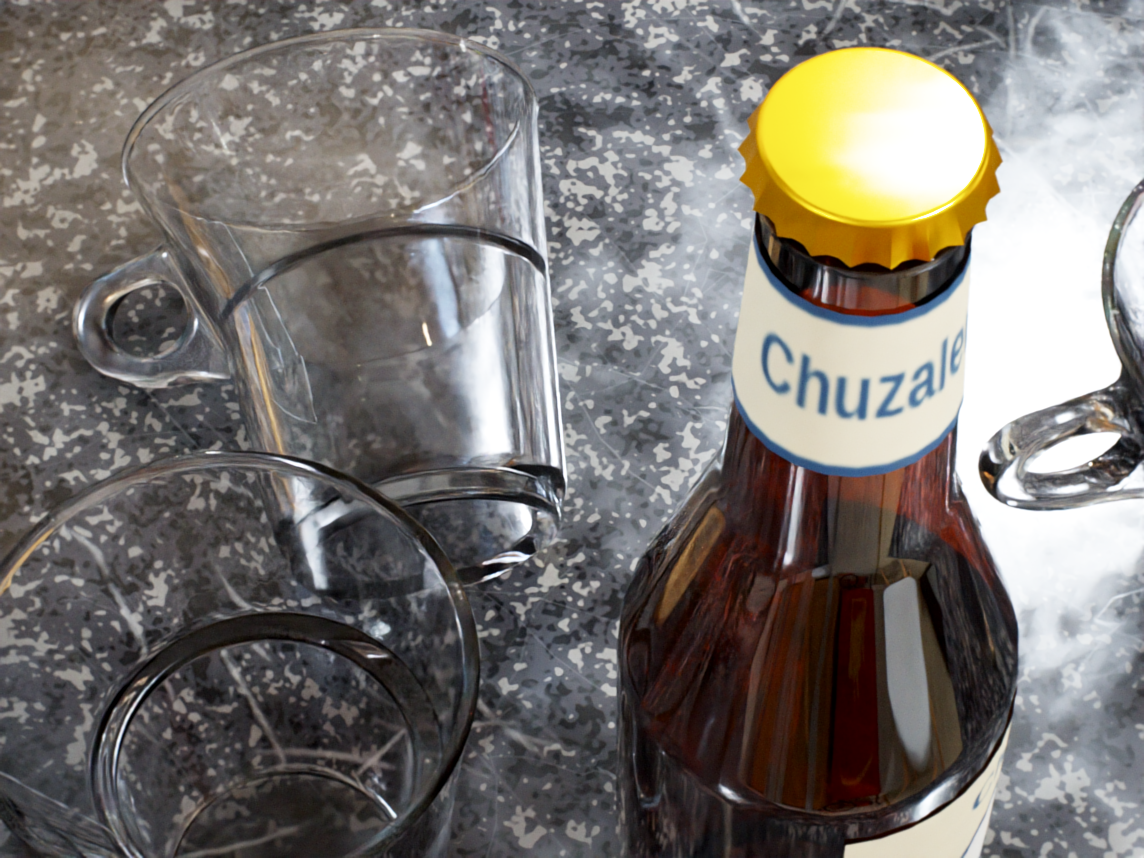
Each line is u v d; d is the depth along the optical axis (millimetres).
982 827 476
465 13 680
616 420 616
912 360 376
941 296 369
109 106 666
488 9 681
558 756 572
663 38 675
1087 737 573
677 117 662
